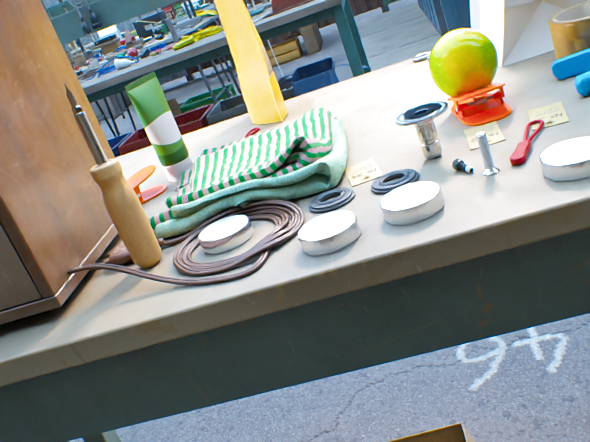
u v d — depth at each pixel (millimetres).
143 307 564
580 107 632
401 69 1040
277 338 601
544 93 704
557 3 849
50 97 678
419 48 5084
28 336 593
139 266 641
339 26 2418
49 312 628
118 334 546
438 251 496
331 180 651
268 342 604
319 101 1035
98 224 699
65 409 652
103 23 3044
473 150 627
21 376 571
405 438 1192
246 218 629
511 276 560
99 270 685
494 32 886
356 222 541
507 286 564
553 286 561
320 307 586
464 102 767
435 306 577
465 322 580
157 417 647
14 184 579
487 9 917
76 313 603
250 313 529
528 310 571
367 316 586
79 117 592
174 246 672
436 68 720
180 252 633
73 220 654
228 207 683
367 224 558
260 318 595
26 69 650
